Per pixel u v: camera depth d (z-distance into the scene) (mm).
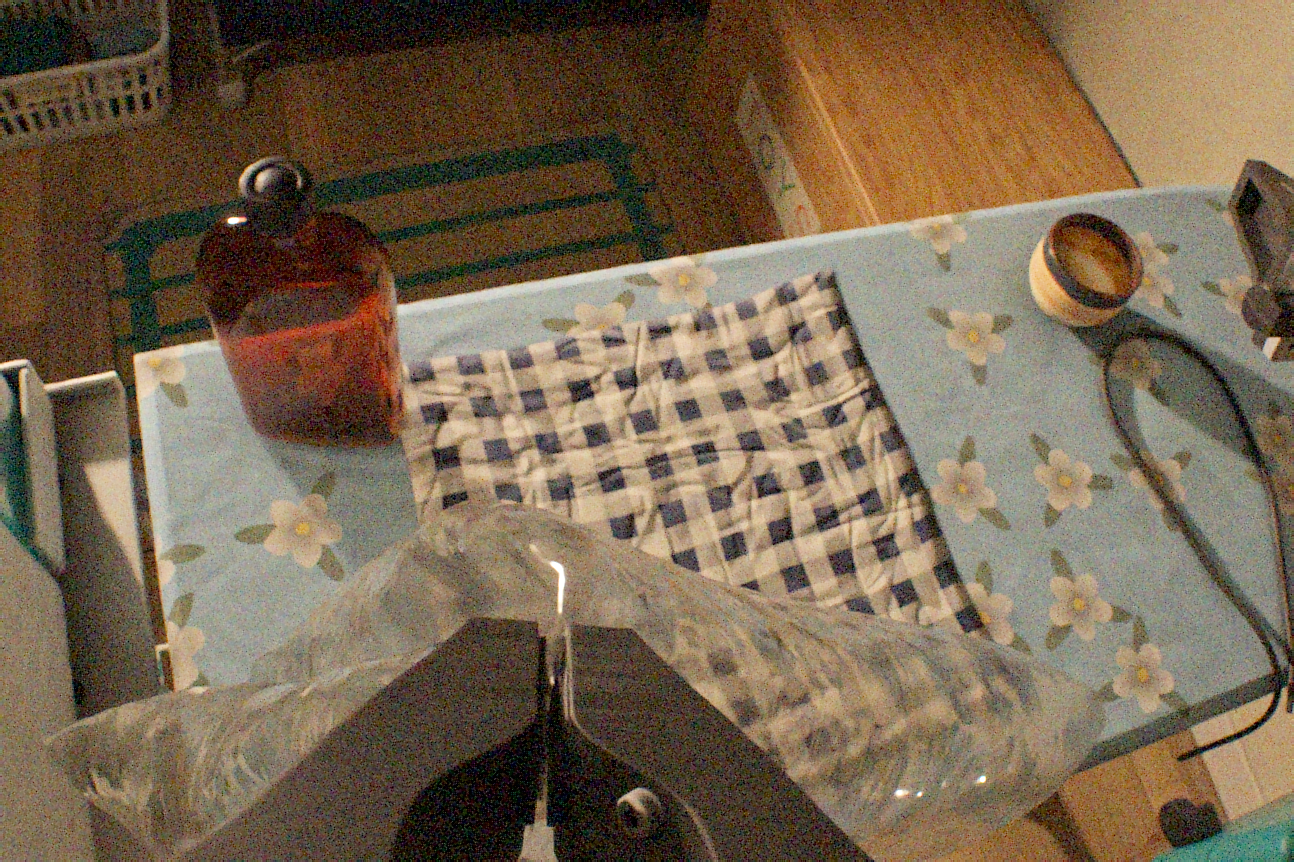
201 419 640
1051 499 702
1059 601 669
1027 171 1473
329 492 632
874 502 681
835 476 685
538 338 700
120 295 1668
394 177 1847
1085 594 674
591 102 1994
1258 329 289
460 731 116
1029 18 1629
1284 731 1424
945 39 1572
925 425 713
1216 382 768
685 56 2084
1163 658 661
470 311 702
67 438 650
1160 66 1427
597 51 2057
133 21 1917
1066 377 748
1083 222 750
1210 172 1384
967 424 718
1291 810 893
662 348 709
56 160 1772
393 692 121
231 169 1813
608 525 648
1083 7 1547
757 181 1771
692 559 646
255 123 1865
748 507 667
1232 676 662
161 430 633
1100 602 673
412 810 104
